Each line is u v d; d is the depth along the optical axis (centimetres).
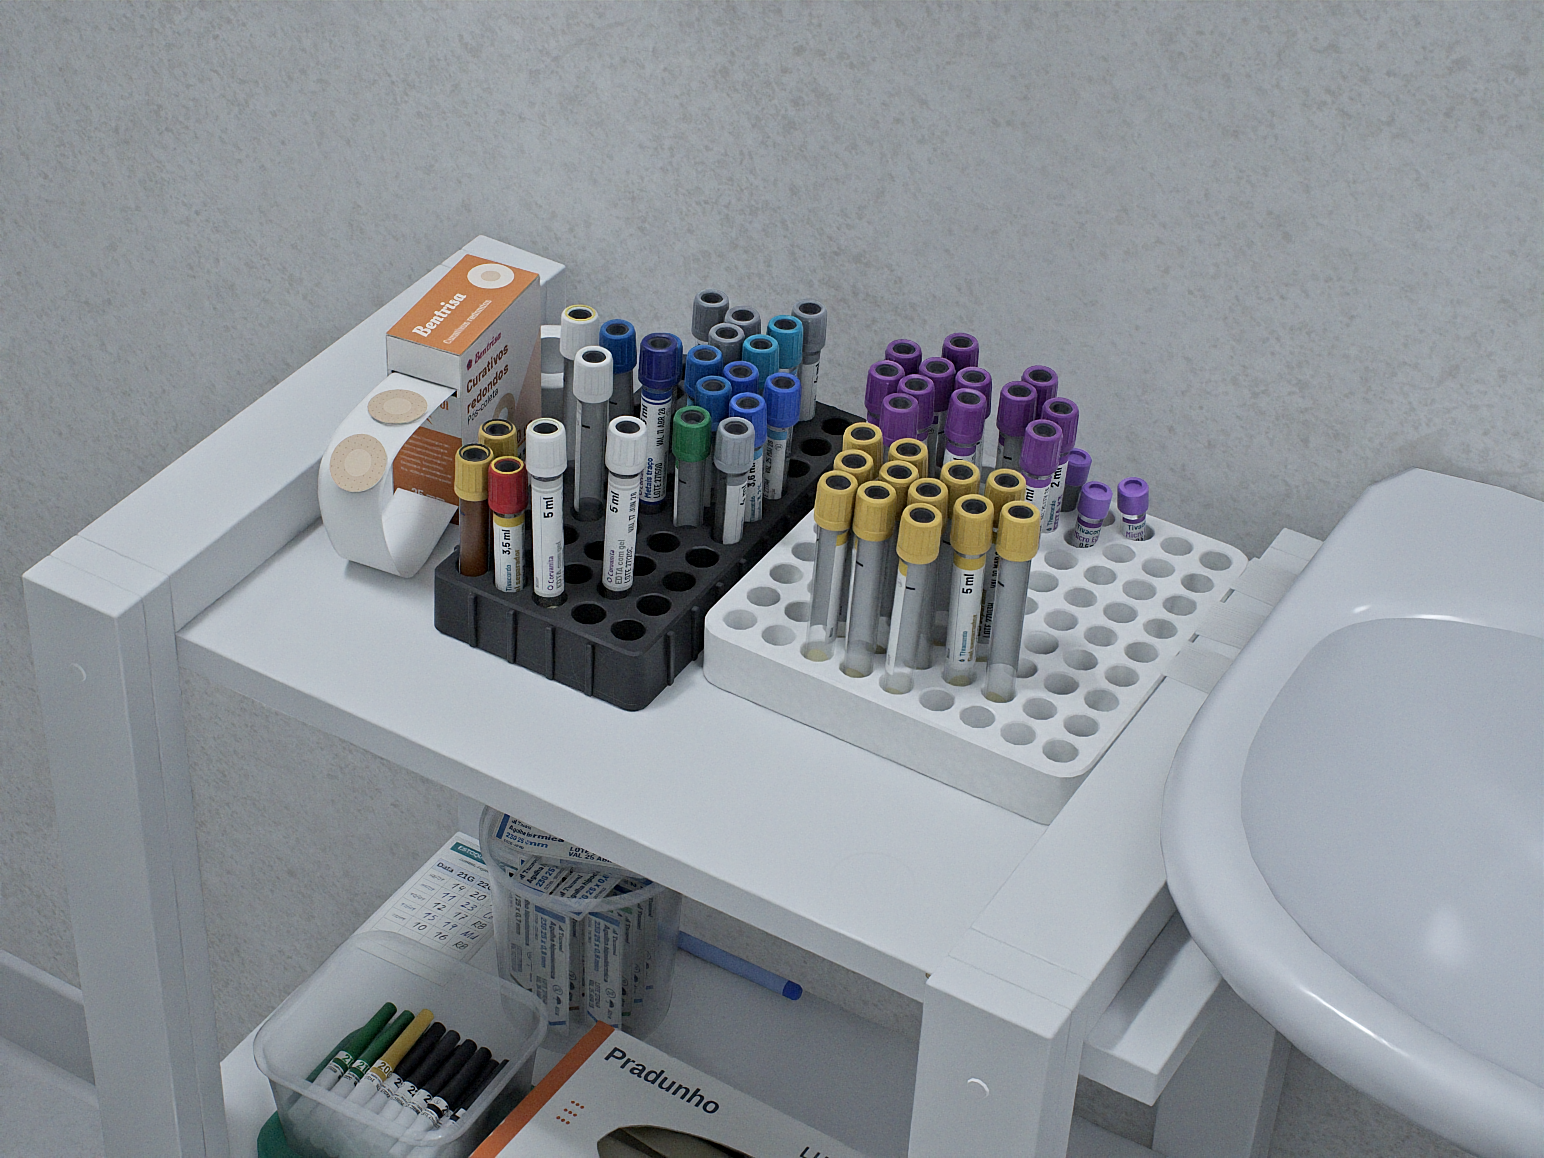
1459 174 115.4
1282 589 123.2
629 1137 140.8
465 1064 142.9
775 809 115.9
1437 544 117.6
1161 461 130.3
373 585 125.9
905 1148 146.0
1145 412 129.4
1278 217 120.7
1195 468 129.6
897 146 128.9
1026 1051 103.7
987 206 128.1
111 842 127.5
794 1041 151.3
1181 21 118.3
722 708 120.6
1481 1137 94.8
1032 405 123.6
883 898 112.2
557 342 137.2
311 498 128.3
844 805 116.3
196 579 122.8
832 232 133.3
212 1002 135.9
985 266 129.8
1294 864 107.6
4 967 204.6
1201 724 108.5
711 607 122.8
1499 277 116.8
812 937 111.8
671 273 139.7
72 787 126.8
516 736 118.7
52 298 164.9
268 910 185.4
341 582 126.0
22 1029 207.8
